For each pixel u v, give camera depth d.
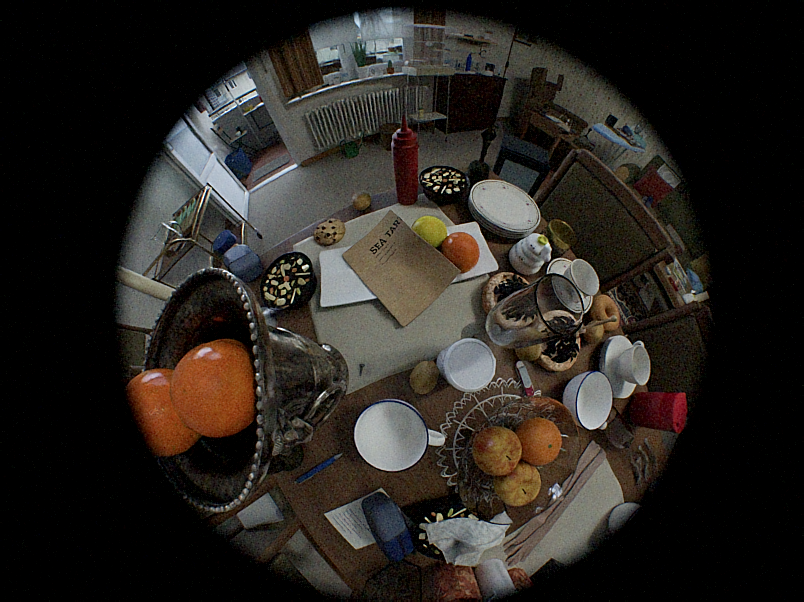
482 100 1.500
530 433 0.205
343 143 1.726
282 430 0.114
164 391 0.064
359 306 0.343
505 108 1.984
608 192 0.277
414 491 0.240
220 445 0.103
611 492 0.195
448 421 0.280
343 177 1.580
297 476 0.240
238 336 0.175
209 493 0.060
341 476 0.246
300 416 0.153
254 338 0.086
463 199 0.433
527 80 1.507
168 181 0.631
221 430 0.073
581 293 0.284
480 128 1.962
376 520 0.168
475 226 0.373
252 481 0.062
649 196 1.016
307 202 1.479
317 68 0.794
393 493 0.238
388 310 0.340
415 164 0.321
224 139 1.520
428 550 0.169
